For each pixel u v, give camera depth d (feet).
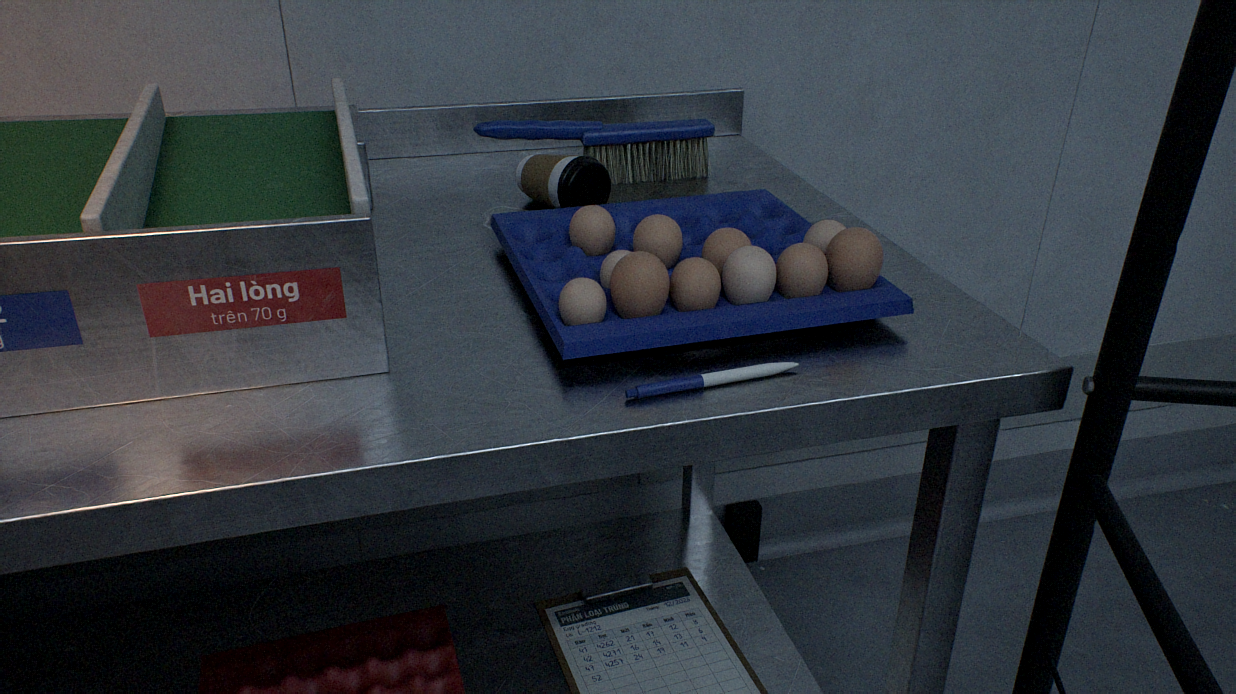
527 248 3.113
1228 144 5.631
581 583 4.720
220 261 2.304
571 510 5.562
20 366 2.296
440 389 2.473
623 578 4.679
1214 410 6.587
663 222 2.937
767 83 4.728
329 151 3.173
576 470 2.331
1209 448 6.728
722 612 4.558
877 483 6.086
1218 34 2.137
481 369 2.565
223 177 2.976
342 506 2.204
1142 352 2.482
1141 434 6.515
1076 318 5.920
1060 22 5.008
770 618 4.528
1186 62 2.199
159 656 4.318
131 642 4.391
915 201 5.250
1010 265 5.611
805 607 5.655
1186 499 6.620
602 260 3.039
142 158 2.826
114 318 2.301
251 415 2.358
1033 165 5.348
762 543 6.050
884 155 5.075
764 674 4.234
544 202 3.567
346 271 2.393
